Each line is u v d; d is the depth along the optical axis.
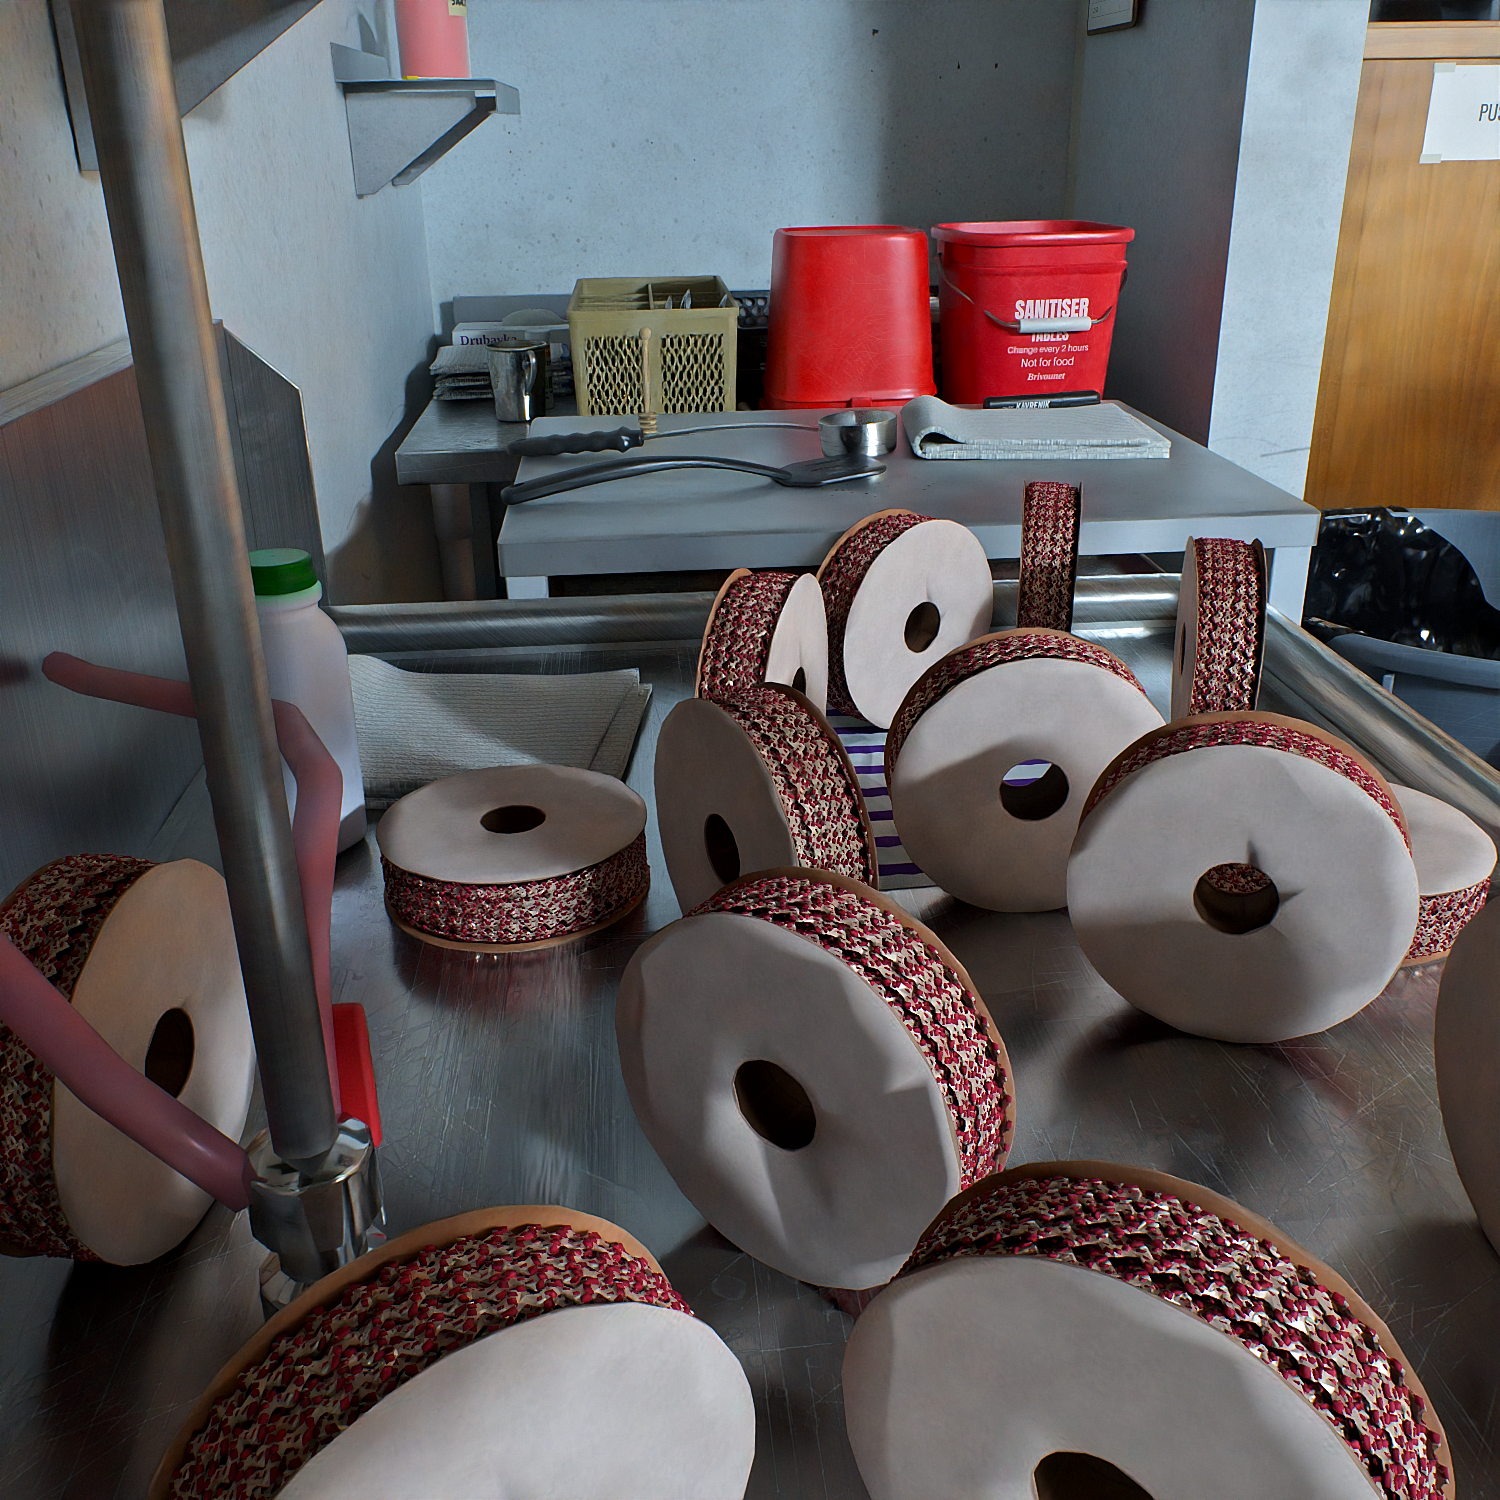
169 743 0.864
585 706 0.957
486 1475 0.315
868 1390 0.370
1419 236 2.362
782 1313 0.490
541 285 2.452
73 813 0.715
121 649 0.792
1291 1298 0.319
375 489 1.829
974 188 2.451
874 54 2.358
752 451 1.426
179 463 0.331
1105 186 2.262
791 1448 0.440
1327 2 1.711
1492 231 2.369
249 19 0.849
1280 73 1.737
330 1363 0.303
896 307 1.765
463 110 1.761
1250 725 0.597
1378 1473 0.311
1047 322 1.761
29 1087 0.446
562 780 0.800
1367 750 0.887
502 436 1.819
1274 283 1.833
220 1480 0.298
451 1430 0.304
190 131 1.109
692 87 2.353
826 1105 0.467
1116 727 0.692
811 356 1.775
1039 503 0.979
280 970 0.385
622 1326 0.324
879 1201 0.468
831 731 0.621
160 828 0.841
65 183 0.853
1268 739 0.585
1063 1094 0.598
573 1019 0.654
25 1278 0.510
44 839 0.679
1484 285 2.402
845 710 0.943
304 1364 0.305
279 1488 0.289
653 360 1.788
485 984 0.681
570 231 2.422
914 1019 0.449
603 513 1.206
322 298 1.563
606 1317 0.320
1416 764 0.829
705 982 0.482
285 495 1.069
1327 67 1.739
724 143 2.390
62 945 0.463
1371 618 1.702
